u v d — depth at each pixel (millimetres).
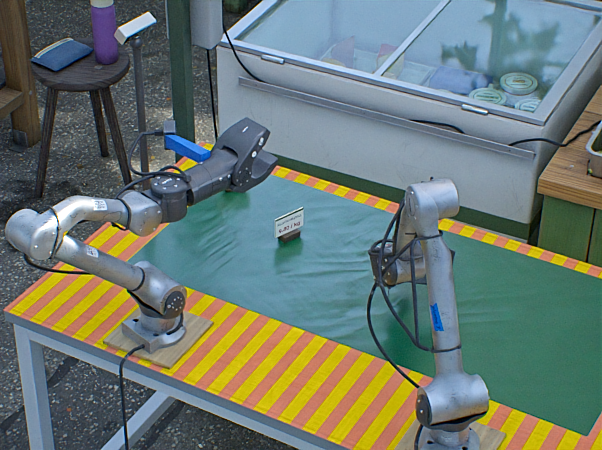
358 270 2840
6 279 4110
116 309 2734
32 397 2855
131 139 4752
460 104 3175
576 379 2574
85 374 3769
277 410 2500
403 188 3363
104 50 4205
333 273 2831
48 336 2703
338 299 2761
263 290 2784
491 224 3295
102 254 2446
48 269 2526
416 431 2446
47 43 5310
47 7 5555
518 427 2470
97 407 3663
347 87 3282
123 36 2740
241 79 3386
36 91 5013
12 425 3609
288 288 2790
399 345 2648
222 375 2577
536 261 2868
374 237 2934
